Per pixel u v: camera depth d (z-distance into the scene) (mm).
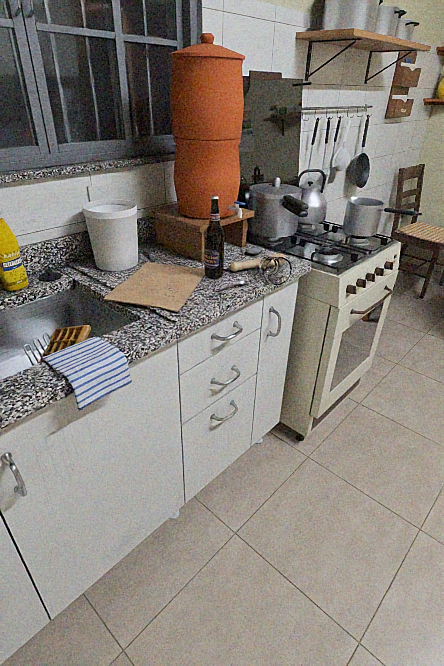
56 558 999
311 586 1295
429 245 2942
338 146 2242
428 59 2653
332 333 1442
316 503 1555
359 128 2336
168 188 1480
